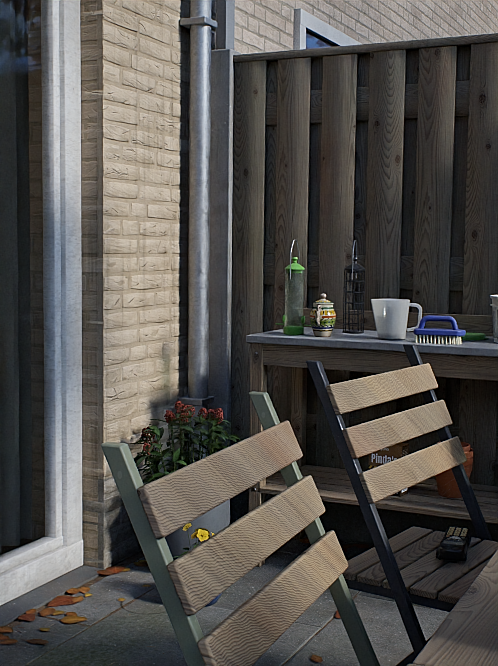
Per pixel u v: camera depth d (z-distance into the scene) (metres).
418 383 2.169
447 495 3.259
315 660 2.625
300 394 3.672
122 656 2.648
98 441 3.313
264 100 3.744
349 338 3.250
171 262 3.654
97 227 3.250
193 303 3.685
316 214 3.722
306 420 3.787
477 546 2.111
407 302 3.595
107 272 3.275
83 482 3.352
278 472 3.611
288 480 1.474
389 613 2.984
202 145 3.631
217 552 1.149
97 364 3.291
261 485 3.371
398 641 2.773
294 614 1.256
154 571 1.079
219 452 1.254
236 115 3.798
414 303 3.551
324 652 2.692
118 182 3.309
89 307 3.288
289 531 1.339
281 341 3.273
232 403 3.901
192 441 3.392
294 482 1.471
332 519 3.760
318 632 2.834
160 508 1.080
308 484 1.457
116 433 3.372
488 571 1.105
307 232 3.714
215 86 3.799
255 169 3.781
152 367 3.563
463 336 3.234
